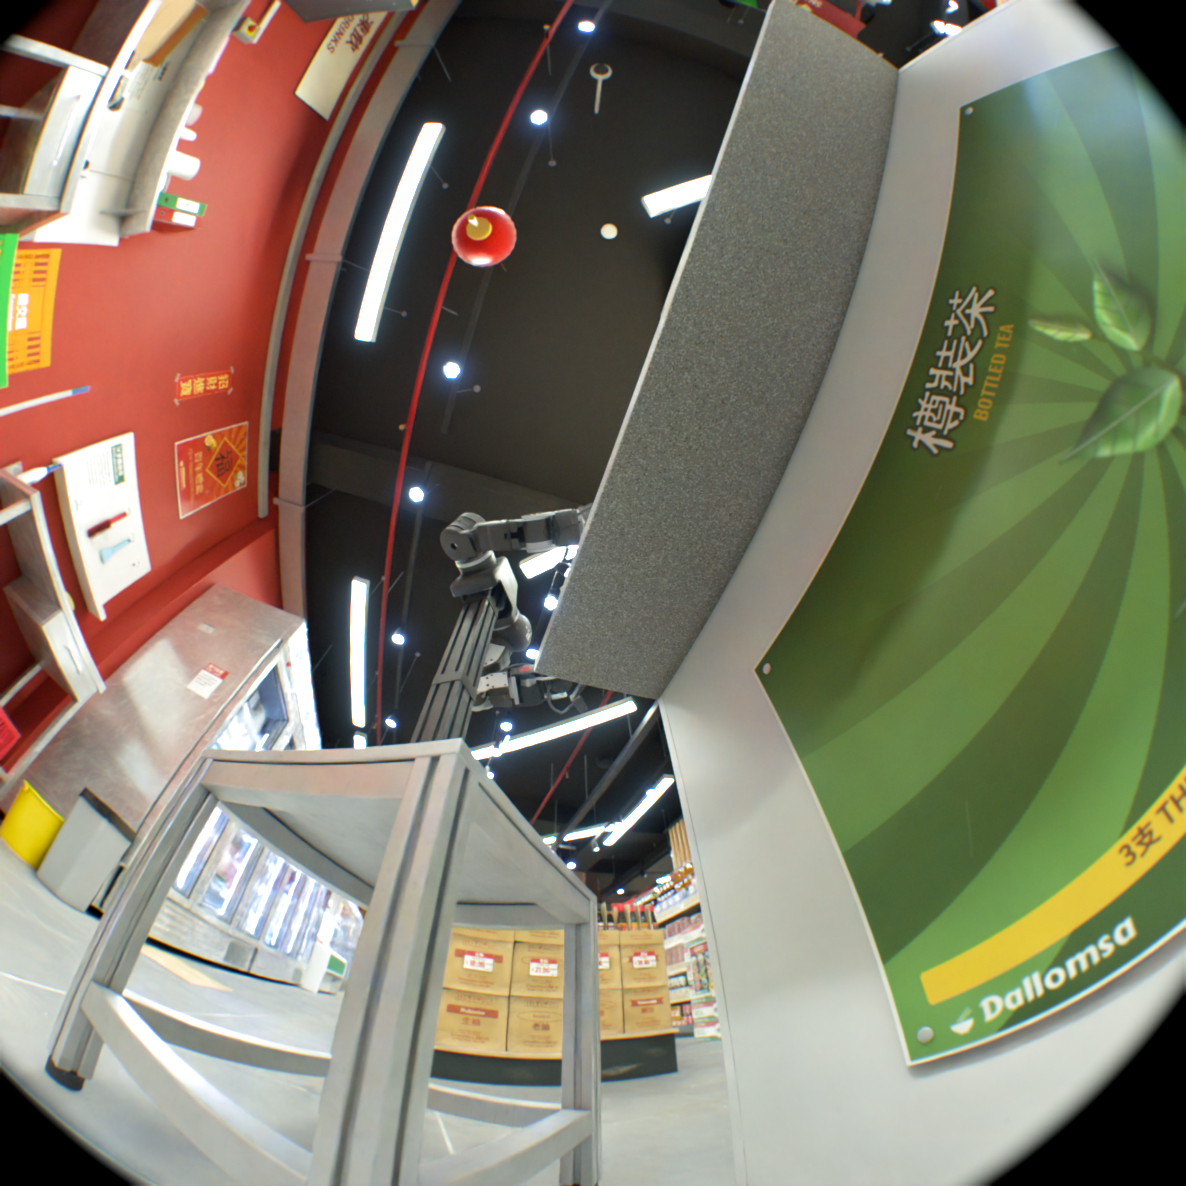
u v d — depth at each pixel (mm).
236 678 1583
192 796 281
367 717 4335
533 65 1260
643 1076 591
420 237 2184
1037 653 143
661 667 729
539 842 361
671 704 707
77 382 791
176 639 1565
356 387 2685
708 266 429
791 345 469
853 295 417
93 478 1034
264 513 2709
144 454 1365
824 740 331
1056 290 111
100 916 425
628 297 2399
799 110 282
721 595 656
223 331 1626
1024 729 136
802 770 343
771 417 520
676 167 1905
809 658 397
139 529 1434
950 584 238
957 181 178
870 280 377
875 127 264
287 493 2555
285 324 2176
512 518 2845
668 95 1586
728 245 412
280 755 317
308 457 2634
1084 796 72
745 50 1111
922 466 289
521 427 2842
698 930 1922
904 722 246
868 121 262
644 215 2109
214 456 1967
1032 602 156
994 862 112
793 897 273
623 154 1881
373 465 2671
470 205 1776
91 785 724
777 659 453
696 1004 1489
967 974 75
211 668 1550
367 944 145
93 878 432
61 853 370
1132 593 75
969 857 133
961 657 211
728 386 504
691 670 677
